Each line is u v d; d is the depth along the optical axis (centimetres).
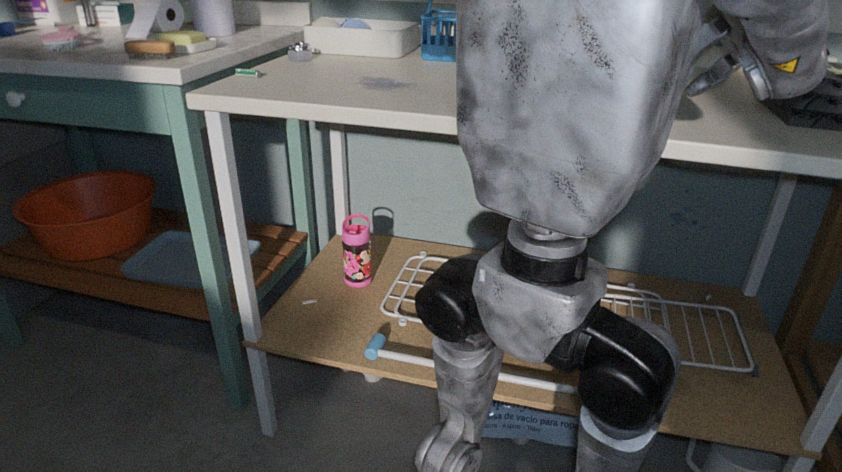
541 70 46.2
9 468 122.5
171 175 177.5
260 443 132.6
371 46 119.8
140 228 154.8
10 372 150.5
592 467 68.7
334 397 146.8
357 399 146.3
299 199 160.1
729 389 109.5
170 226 166.4
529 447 133.3
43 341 162.8
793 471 98.7
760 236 133.6
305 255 169.2
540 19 44.3
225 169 100.4
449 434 85.5
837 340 143.9
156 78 97.6
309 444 132.8
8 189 162.7
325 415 141.1
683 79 47.7
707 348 120.8
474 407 81.5
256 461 127.9
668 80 43.6
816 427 93.1
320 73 106.4
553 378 112.0
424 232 162.4
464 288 68.4
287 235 162.9
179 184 178.4
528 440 132.7
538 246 56.4
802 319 135.6
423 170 153.2
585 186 48.4
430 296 69.4
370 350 114.5
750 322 129.4
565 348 58.6
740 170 130.8
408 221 162.1
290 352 117.7
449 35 132.4
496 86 49.6
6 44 119.9
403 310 131.6
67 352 158.9
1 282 164.6
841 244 124.5
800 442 97.3
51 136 172.8
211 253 118.3
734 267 142.4
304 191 158.4
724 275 144.2
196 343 164.6
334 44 121.8
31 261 146.9
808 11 40.8
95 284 138.0
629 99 43.1
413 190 156.9
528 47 46.0
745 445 98.1
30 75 108.9
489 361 77.5
